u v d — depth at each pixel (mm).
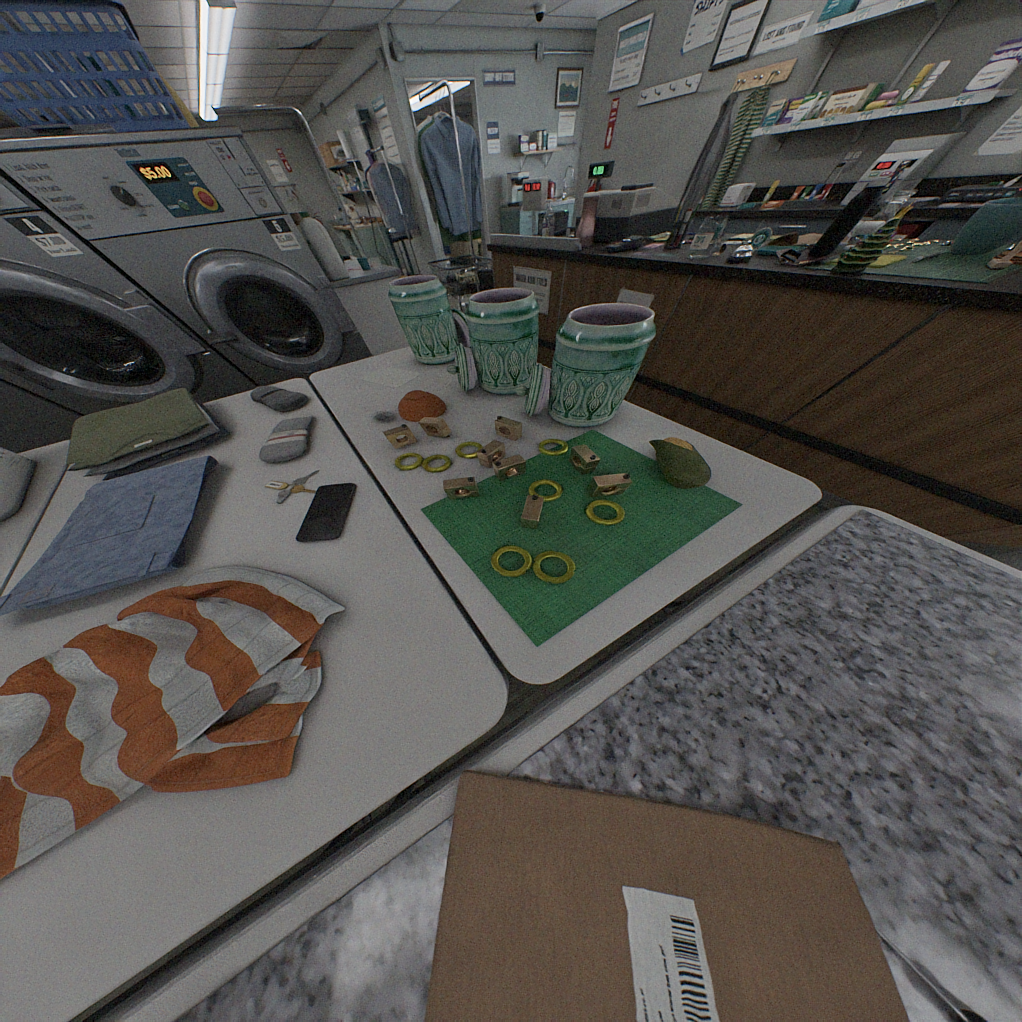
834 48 1544
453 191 2047
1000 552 1024
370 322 1701
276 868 207
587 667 911
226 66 2882
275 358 1341
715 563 332
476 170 1995
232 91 3476
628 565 337
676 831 199
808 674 254
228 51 2614
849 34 1498
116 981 181
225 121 4338
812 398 1021
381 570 363
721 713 242
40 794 228
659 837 198
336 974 176
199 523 447
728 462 437
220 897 200
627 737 237
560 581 323
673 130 2199
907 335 773
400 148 3242
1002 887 176
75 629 345
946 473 883
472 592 333
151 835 223
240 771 237
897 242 958
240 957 183
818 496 382
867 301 790
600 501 395
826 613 286
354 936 184
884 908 175
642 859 192
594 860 194
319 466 517
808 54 1614
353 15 2326
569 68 3215
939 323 725
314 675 282
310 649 306
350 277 1492
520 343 506
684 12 1834
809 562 322
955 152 1483
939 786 205
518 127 3420
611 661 288
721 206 2088
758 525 360
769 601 298
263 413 670
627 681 263
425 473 480
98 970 184
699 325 1152
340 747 249
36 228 823
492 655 301
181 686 265
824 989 156
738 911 176
